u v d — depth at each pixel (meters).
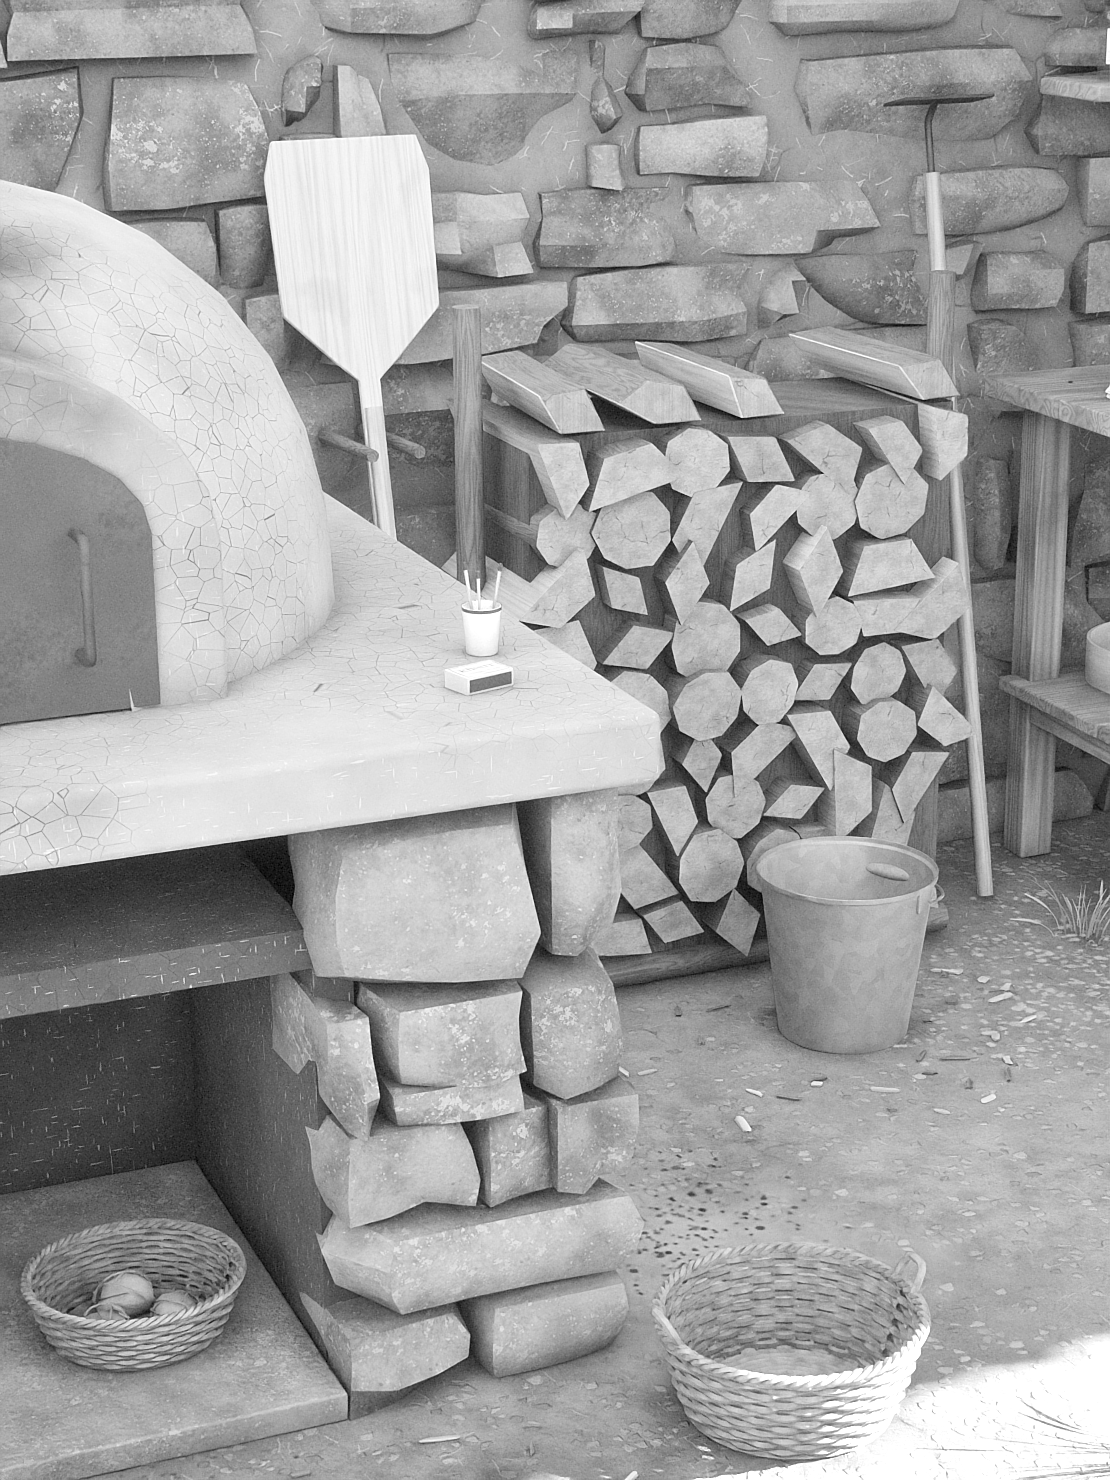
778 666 4.099
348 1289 3.109
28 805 2.697
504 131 4.182
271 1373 3.101
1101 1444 3.017
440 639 3.208
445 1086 3.008
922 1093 3.857
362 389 4.058
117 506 2.882
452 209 4.167
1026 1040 4.019
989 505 4.681
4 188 3.201
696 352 4.429
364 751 2.826
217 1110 3.475
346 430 4.219
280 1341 3.166
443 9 4.059
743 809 4.156
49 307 2.980
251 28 3.963
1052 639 4.626
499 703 2.973
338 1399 3.058
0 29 3.870
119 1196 3.505
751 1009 4.135
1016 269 4.560
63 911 3.032
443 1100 3.005
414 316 4.083
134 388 2.993
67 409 2.840
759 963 4.302
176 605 2.946
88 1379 3.090
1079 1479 2.953
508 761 2.886
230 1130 3.426
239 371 3.176
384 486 4.060
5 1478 2.926
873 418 4.095
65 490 2.856
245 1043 3.303
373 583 3.448
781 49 4.336
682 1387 3.024
